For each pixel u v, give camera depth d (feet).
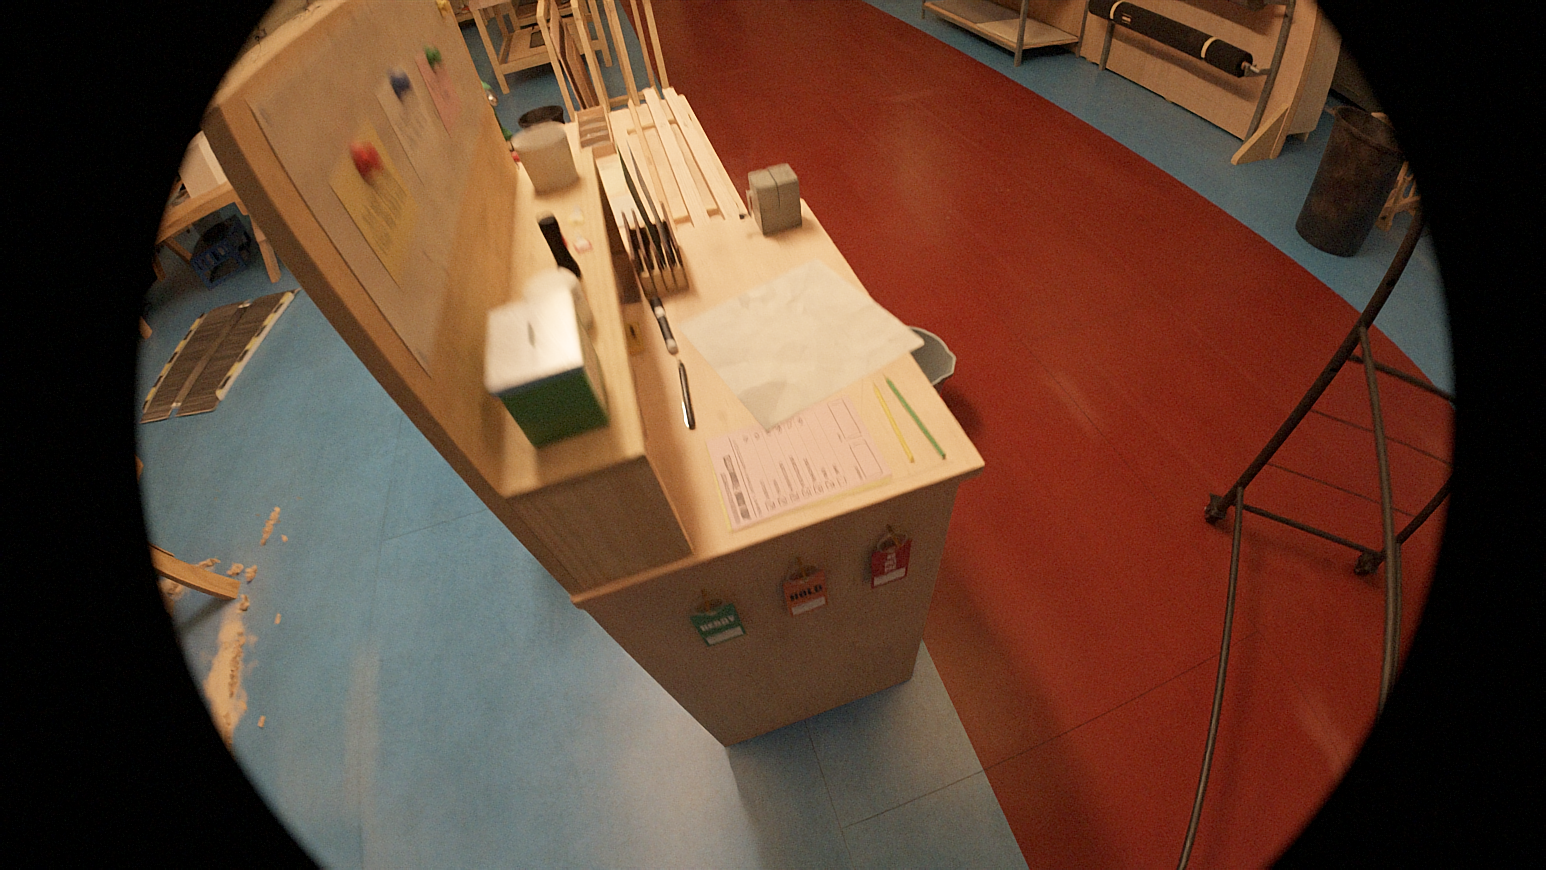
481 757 4.516
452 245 1.774
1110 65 12.887
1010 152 10.482
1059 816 3.908
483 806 4.255
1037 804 3.983
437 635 5.275
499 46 20.038
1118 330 7.154
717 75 14.668
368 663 5.112
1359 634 4.369
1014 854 3.783
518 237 2.580
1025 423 6.329
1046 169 9.971
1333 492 5.334
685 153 5.650
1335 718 3.961
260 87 0.879
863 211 9.504
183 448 7.387
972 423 6.397
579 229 2.565
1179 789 3.892
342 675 5.037
